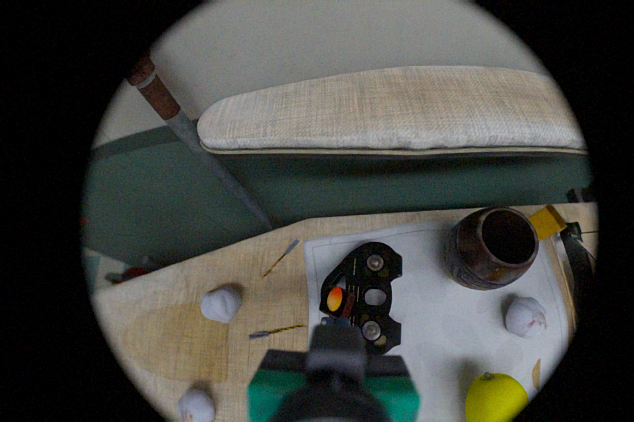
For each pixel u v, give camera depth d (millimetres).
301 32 228
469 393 217
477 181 511
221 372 276
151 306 319
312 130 197
